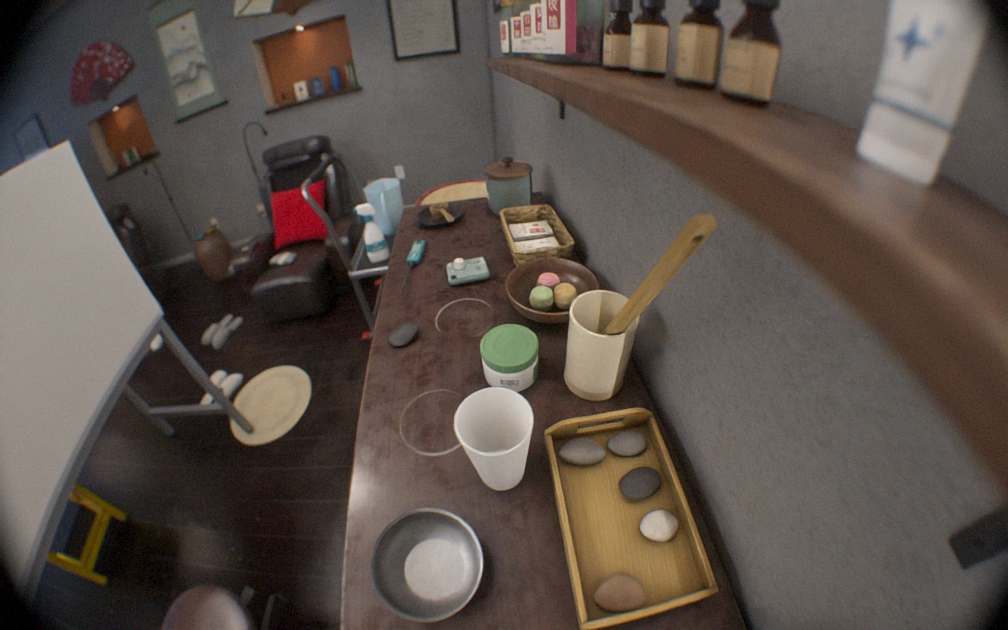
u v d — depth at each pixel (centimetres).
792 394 27.0
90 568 67.0
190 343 189.7
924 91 6.2
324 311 199.2
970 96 7.8
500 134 236.4
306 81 225.5
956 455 11.0
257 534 105.3
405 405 57.4
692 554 36.3
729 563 35.9
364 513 43.3
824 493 22.3
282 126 231.8
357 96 231.6
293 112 227.1
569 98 23.9
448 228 103.7
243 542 101.9
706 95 17.8
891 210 5.5
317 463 131.2
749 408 33.5
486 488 46.3
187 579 85.6
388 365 64.2
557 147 97.0
